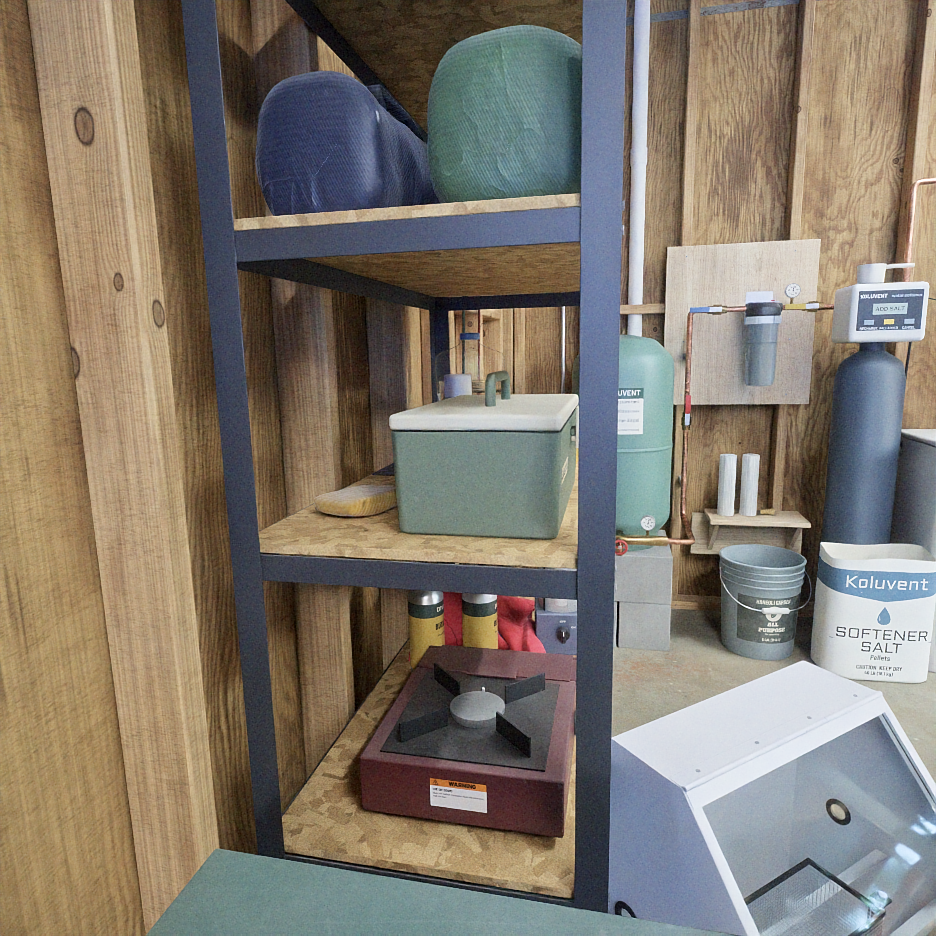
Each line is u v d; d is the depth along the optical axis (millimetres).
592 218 608
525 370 2961
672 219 2713
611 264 611
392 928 316
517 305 1532
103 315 629
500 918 320
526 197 624
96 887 695
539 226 622
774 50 2526
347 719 1130
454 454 742
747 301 2605
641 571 2472
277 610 1061
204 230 696
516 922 318
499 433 725
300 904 331
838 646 2252
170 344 794
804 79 2445
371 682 1486
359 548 730
